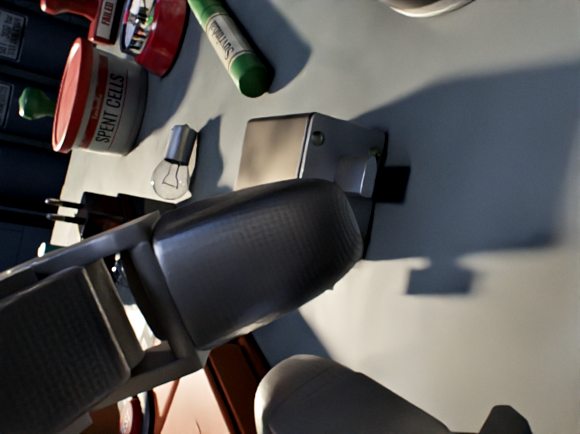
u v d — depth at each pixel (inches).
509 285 5.88
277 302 3.81
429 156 7.20
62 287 3.50
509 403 5.66
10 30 91.34
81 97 18.14
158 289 3.79
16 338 3.23
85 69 18.23
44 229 112.14
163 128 17.19
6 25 91.07
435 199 6.98
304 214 3.80
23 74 103.86
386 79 8.24
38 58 94.27
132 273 4.28
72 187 28.59
